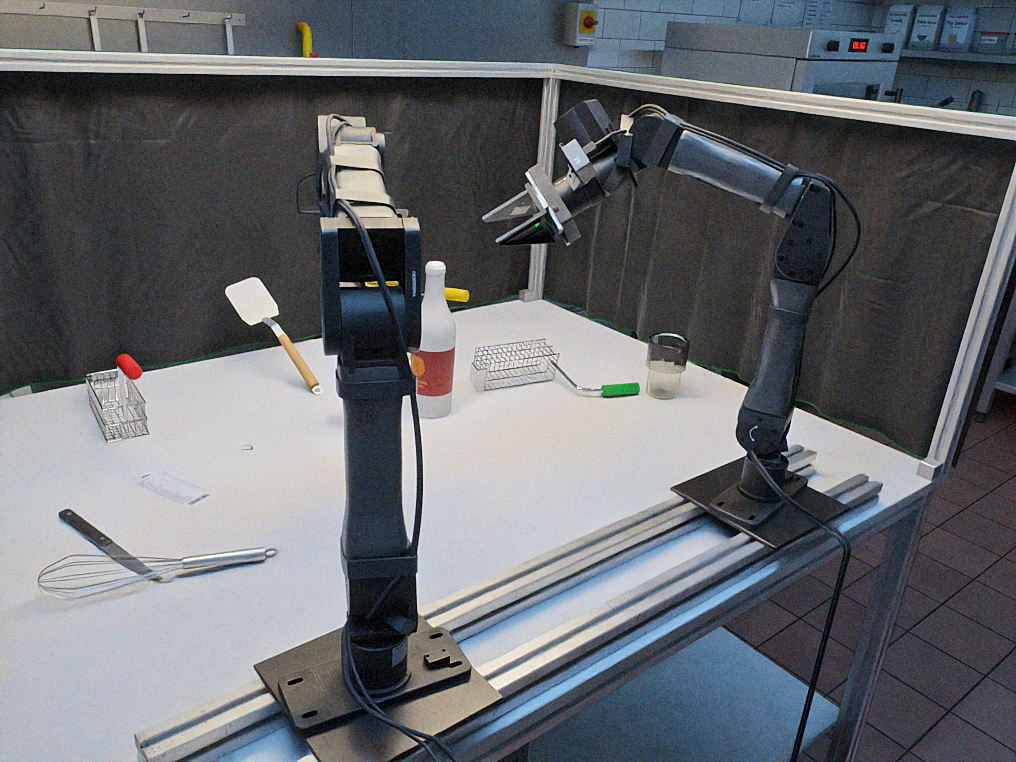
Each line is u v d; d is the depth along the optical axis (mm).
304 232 1777
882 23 4252
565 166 2069
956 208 1393
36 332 1536
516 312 2116
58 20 2073
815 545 1231
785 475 1221
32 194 1445
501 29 2892
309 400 1577
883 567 1547
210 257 1682
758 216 1692
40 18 2049
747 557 1127
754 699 1742
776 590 1216
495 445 1456
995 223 1343
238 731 837
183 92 1541
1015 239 1287
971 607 2450
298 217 1755
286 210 1732
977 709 2079
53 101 1424
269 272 1763
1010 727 2032
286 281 1785
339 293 731
